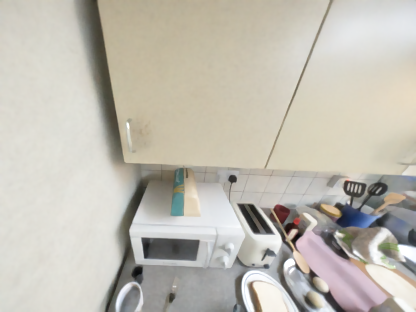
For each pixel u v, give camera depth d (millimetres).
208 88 316
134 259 577
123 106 338
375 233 595
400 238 701
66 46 253
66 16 250
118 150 490
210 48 282
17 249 189
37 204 213
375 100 322
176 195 463
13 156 179
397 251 554
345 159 396
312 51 282
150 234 454
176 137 373
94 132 348
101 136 379
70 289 290
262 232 533
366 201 749
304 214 692
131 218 668
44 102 217
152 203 570
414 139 365
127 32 272
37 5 200
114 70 303
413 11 252
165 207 551
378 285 498
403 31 265
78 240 308
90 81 324
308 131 359
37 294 220
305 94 319
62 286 269
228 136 369
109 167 431
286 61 290
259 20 261
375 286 494
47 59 219
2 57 164
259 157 397
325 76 301
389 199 657
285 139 371
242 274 542
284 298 468
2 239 172
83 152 311
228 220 503
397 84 306
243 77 305
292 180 816
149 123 356
